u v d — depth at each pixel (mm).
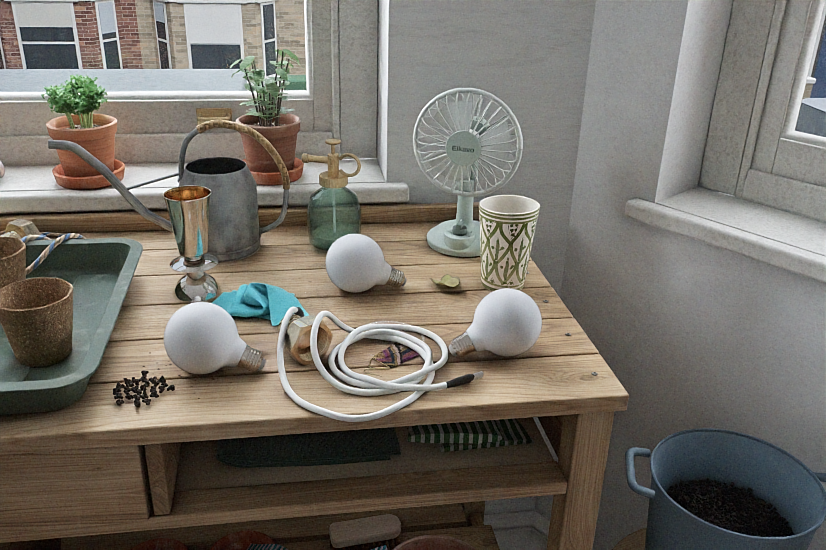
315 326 877
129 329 966
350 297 1061
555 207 1390
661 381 1349
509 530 1681
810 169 1208
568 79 1294
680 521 1014
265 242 1223
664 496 1027
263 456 953
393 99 1263
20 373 864
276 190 1267
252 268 1136
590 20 1258
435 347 947
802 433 1181
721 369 1256
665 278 1288
